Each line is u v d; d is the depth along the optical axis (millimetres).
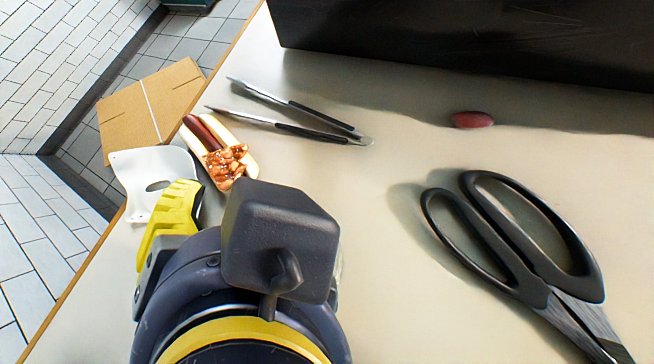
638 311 156
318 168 271
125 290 284
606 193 185
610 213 180
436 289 193
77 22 1562
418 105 265
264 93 323
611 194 184
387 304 199
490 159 221
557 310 162
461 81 261
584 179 193
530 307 167
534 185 202
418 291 196
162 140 1323
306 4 239
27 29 1355
